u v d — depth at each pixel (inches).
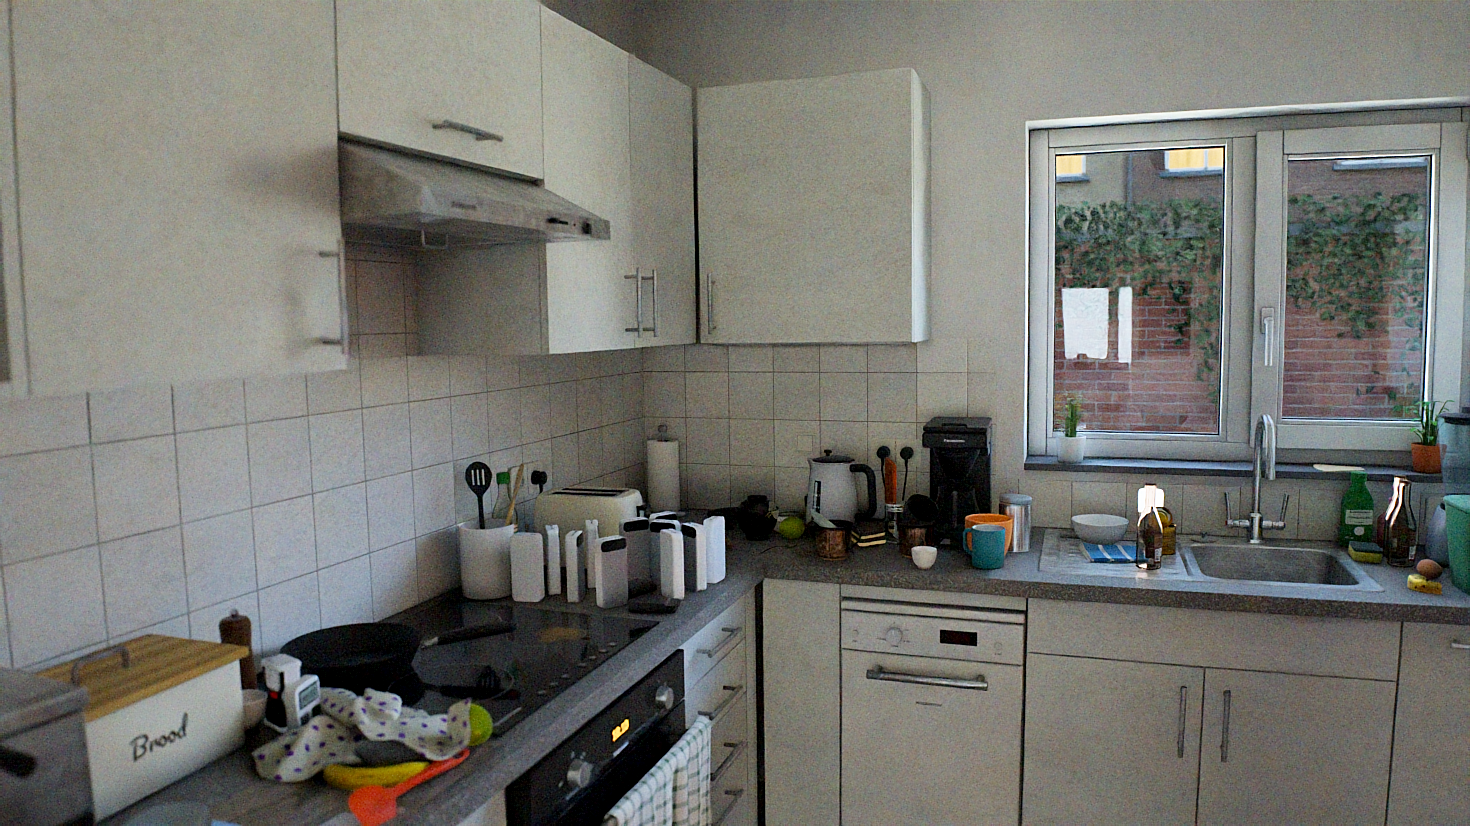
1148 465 107.82
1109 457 114.15
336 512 75.37
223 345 49.55
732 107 106.98
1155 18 103.42
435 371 86.85
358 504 77.71
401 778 50.57
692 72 121.88
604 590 83.00
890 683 95.97
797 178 105.25
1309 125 103.70
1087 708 90.36
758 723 126.92
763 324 108.06
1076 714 90.75
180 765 51.45
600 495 96.49
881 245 102.85
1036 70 108.11
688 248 108.03
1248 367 108.09
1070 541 105.66
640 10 123.47
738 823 96.98
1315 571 98.03
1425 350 102.13
